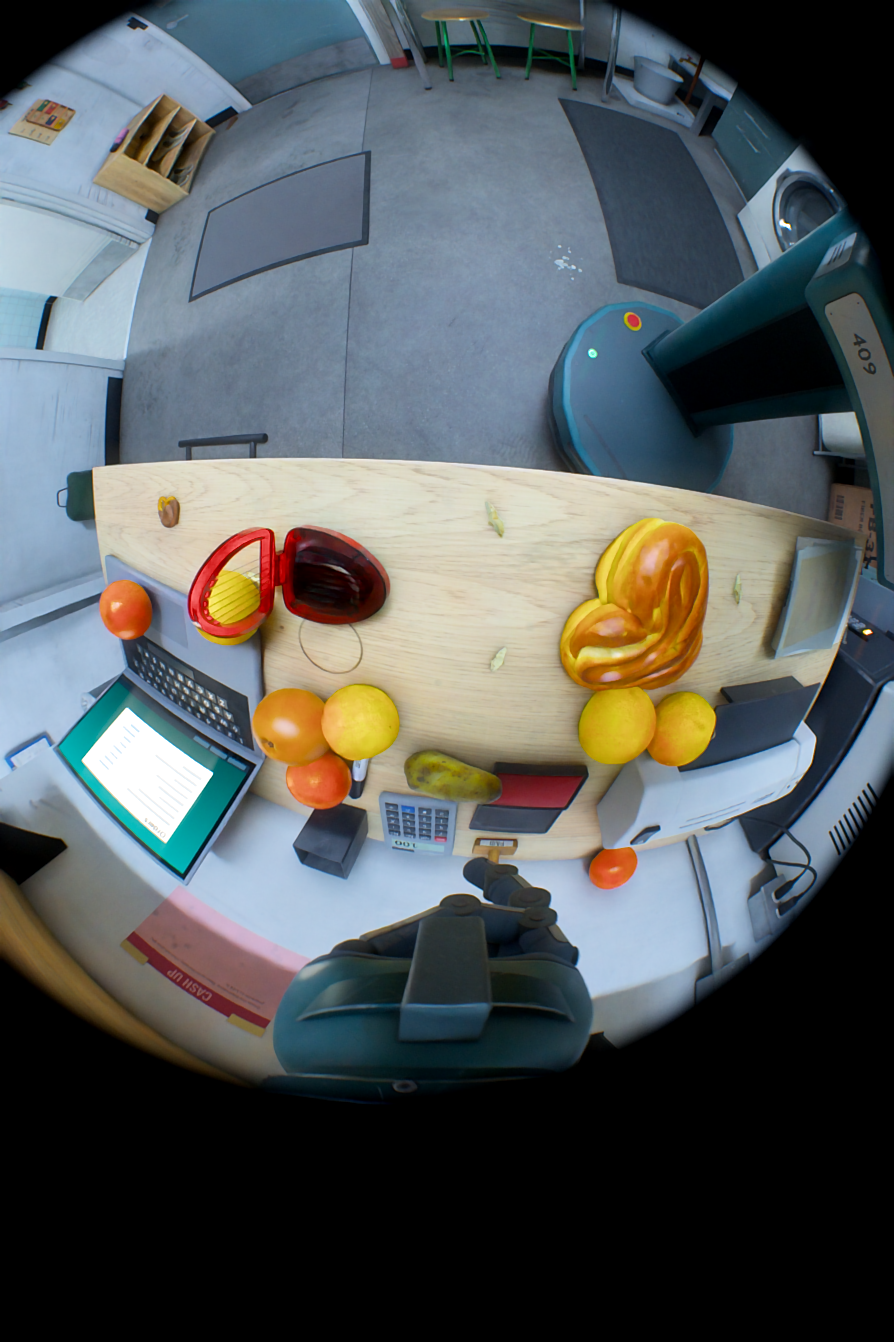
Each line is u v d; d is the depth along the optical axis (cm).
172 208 109.5
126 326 130.9
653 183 45.9
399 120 68.9
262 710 28.3
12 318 131.8
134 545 39.2
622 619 18.7
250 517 31.4
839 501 36.2
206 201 102.6
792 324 11.6
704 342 32.7
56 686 103.4
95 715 35.8
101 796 24.9
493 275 80.0
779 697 13.0
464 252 80.6
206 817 27.9
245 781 33.7
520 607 25.1
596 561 22.5
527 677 25.8
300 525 29.8
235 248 102.6
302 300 99.6
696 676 20.2
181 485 33.9
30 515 95.9
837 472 37.8
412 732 30.5
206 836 25.6
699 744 14.6
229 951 13.9
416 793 32.3
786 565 15.0
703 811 13.5
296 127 80.3
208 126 82.1
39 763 30.1
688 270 54.5
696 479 53.9
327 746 28.6
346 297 95.0
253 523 31.4
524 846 29.5
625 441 59.1
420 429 96.8
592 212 62.0
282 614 32.4
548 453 86.6
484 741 28.2
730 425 47.4
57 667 106.3
